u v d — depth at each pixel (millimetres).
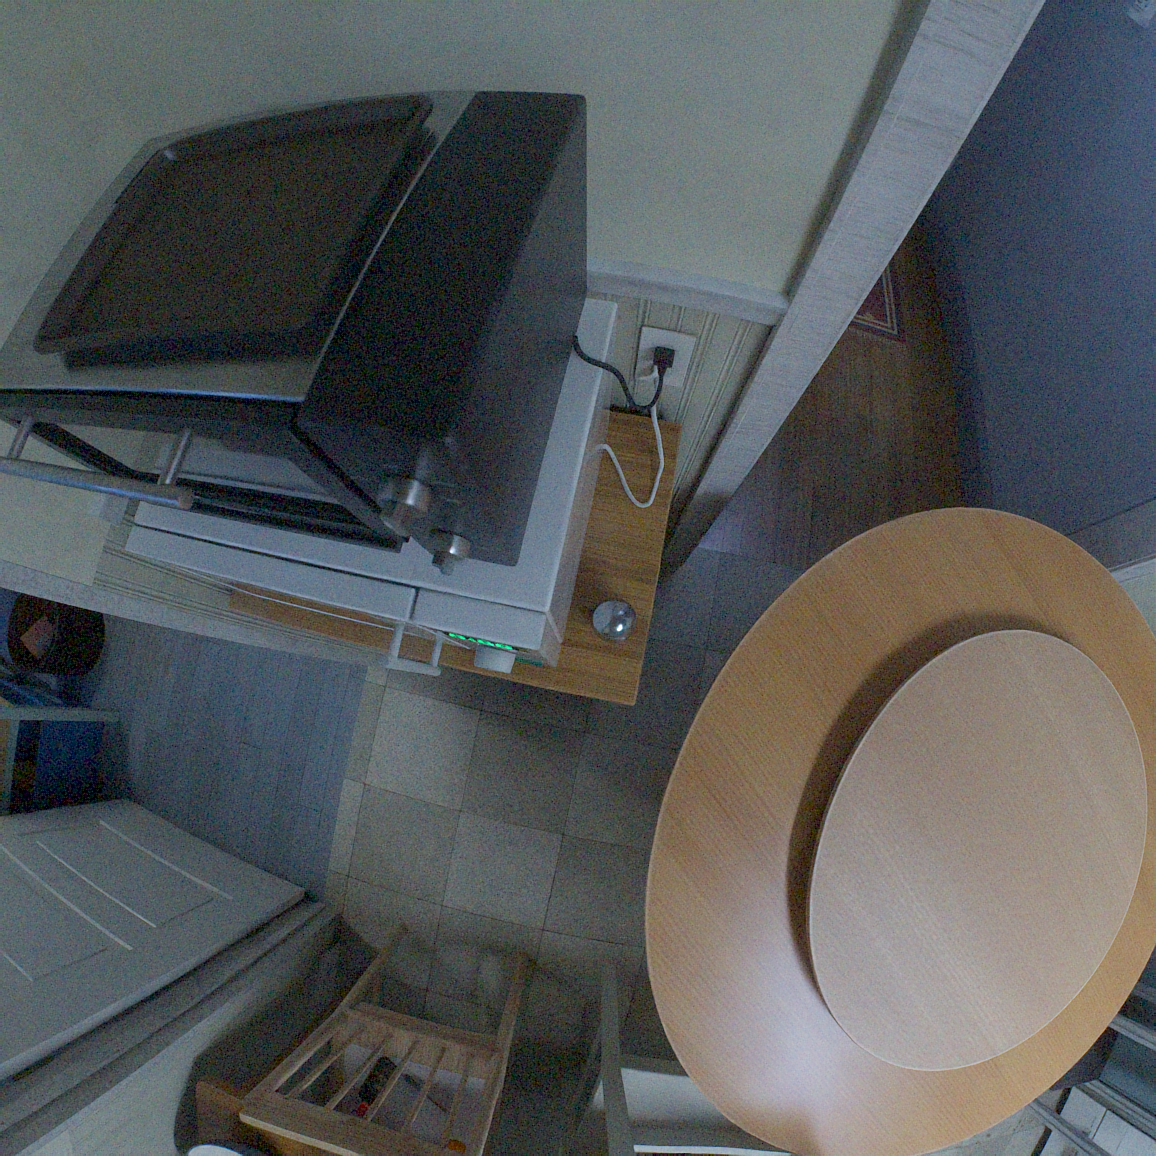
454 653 697
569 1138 929
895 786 664
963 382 1645
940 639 752
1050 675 692
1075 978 564
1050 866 620
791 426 1670
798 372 607
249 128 257
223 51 266
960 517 798
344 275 232
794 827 694
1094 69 708
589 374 480
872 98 264
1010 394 1377
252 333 211
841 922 621
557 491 454
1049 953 582
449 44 284
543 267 285
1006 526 794
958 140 260
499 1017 1268
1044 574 774
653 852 691
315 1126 502
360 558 442
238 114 338
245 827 1391
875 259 406
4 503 340
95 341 212
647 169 388
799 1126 570
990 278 1464
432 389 214
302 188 249
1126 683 723
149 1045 544
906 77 228
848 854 644
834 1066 597
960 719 682
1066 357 1101
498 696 1486
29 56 175
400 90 328
